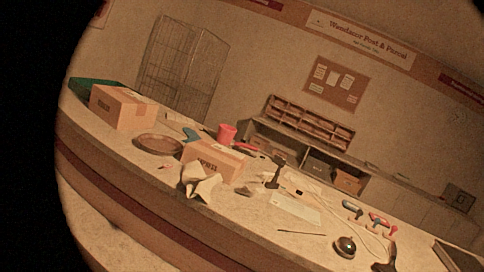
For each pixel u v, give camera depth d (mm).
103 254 589
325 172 2776
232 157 820
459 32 1940
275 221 675
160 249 700
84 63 1934
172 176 657
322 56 3036
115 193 694
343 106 3104
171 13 2808
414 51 2801
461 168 2940
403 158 3080
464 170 2936
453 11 1684
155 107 893
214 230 641
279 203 793
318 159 3291
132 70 2662
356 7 2544
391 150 3093
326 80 3088
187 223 656
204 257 662
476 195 2837
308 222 757
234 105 3409
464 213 2711
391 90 2962
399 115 2996
